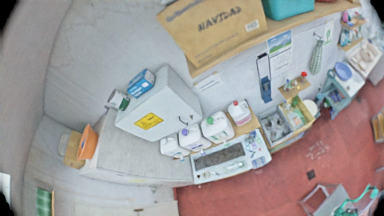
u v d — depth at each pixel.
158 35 0.580
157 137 0.983
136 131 0.861
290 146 1.551
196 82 0.895
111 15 0.414
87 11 0.336
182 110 0.752
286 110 1.350
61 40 0.372
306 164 1.252
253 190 1.553
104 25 0.442
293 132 1.043
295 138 1.369
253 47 0.716
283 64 0.848
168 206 1.863
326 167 0.993
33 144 0.476
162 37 0.595
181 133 1.062
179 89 0.710
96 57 0.569
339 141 0.984
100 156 0.646
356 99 0.874
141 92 0.681
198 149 1.160
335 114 1.071
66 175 0.743
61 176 0.677
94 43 0.497
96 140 0.733
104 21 0.425
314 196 0.907
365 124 0.608
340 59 0.778
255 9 0.299
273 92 1.146
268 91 1.021
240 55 0.762
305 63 0.849
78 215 0.594
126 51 0.607
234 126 1.126
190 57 0.427
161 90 0.597
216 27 0.349
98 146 0.688
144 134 0.913
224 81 0.932
